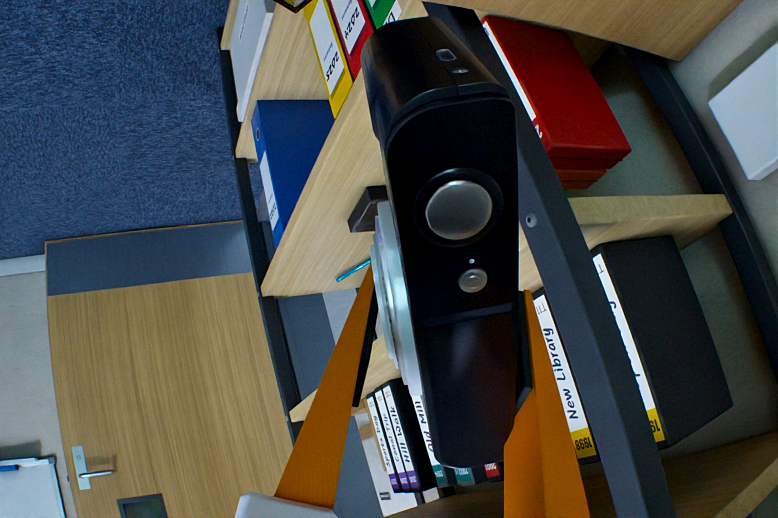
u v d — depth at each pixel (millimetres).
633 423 295
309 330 2376
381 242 117
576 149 461
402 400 774
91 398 1840
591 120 485
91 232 2090
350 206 821
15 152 1457
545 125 450
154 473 1825
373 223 838
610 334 316
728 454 450
